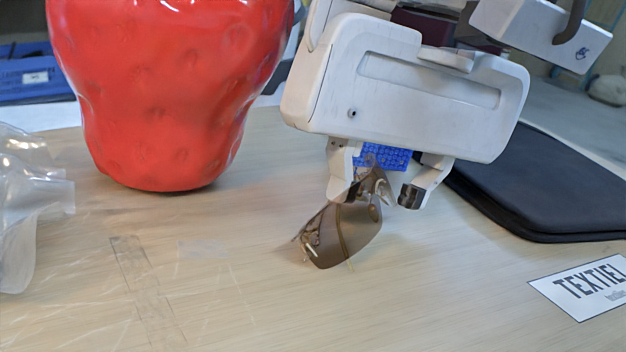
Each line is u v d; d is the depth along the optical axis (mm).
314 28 269
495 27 216
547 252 370
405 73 290
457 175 439
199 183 395
